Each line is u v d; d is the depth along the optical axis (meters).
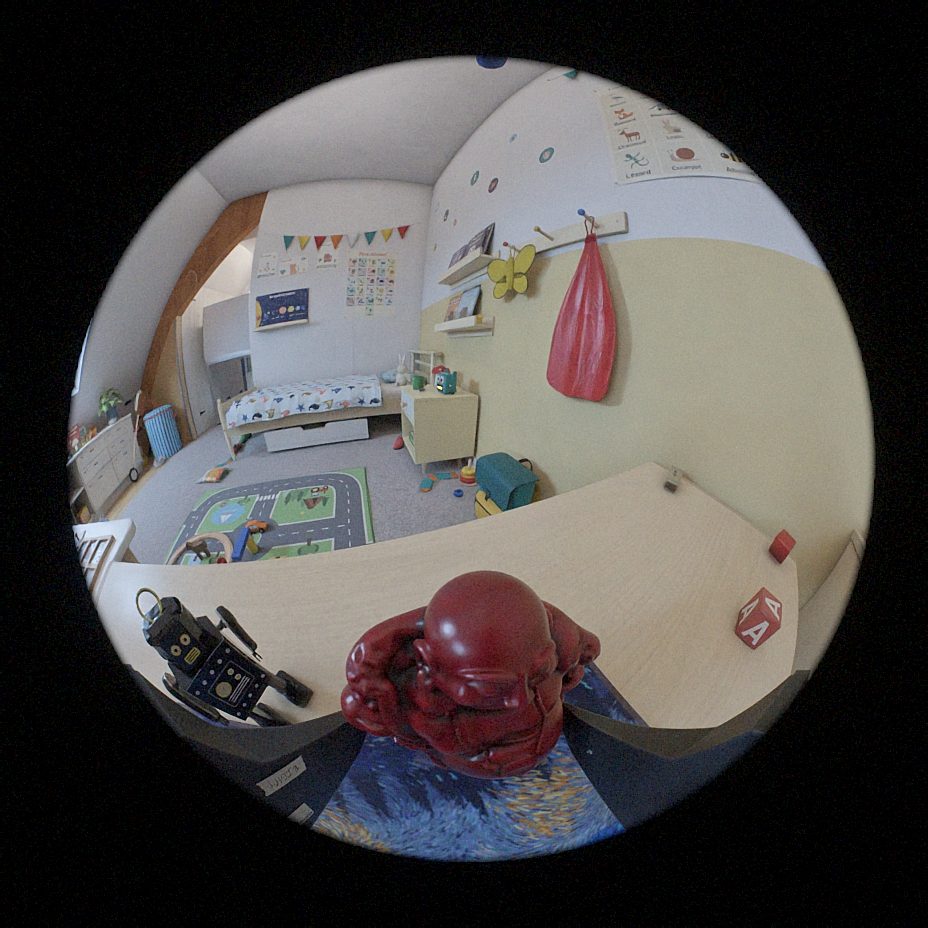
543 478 0.852
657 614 0.133
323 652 0.102
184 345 1.062
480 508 0.873
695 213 0.151
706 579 0.151
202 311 1.212
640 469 0.384
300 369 1.788
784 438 0.163
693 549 0.194
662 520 0.248
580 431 0.663
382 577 0.169
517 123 0.313
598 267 0.423
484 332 1.047
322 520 0.865
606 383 0.489
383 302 1.855
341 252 1.429
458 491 1.145
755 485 0.230
